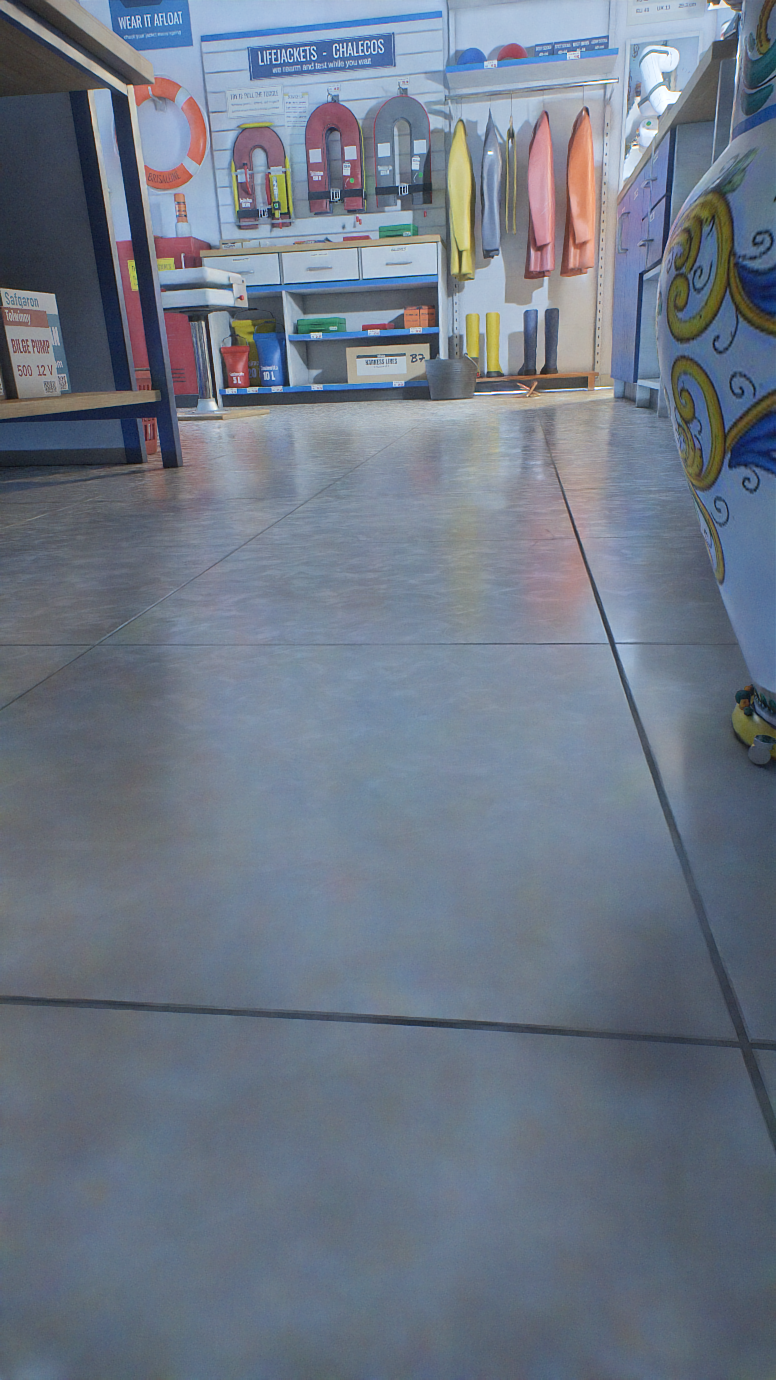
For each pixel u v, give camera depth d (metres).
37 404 1.620
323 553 1.124
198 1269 0.237
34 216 2.197
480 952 0.354
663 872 0.402
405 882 0.404
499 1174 0.259
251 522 1.378
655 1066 0.294
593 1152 0.264
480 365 5.860
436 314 5.762
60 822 0.474
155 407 2.183
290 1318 0.224
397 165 5.502
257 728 0.585
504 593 0.891
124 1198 0.258
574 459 1.989
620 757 0.518
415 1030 0.314
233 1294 0.230
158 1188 0.260
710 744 0.529
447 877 0.406
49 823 0.474
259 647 0.755
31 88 2.003
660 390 3.035
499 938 0.362
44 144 2.138
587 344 5.730
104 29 1.766
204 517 1.446
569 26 5.175
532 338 5.393
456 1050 0.304
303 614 0.850
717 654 0.684
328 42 5.330
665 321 0.451
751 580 0.465
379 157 5.337
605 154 5.332
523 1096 0.285
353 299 5.799
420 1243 0.240
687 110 2.618
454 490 1.610
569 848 0.425
